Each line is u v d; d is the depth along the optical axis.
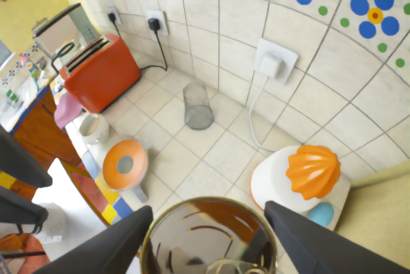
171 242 0.070
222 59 0.379
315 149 0.184
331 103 0.249
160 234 0.072
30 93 0.681
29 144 0.749
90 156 0.431
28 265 0.769
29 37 0.655
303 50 0.219
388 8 0.069
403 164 0.170
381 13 0.081
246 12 0.234
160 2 0.333
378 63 0.129
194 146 0.424
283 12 0.190
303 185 0.179
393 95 0.133
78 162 1.342
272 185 0.237
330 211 0.262
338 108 0.243
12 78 0.681
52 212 0.382
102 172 0.371
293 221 0.062
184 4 0.299
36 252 0.659
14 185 0.687
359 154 0.262
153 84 0.546
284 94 0.328
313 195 0.174
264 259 0.065
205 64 0.441
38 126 0.775
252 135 0.427
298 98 0.306
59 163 0.533
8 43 0.514
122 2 0.417
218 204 0.082
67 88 0.357
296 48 0.226
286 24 0.204
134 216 0.076
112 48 0.393
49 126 0.861
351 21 0.123
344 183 0.335
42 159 0.899
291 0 0.165
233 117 0.458
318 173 0.162
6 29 0.440
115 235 0.056
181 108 0.485
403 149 0.153
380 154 0.210
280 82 0.300
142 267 0.060
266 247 0.069
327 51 0.187
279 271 0.261
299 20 0.183
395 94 0.129
